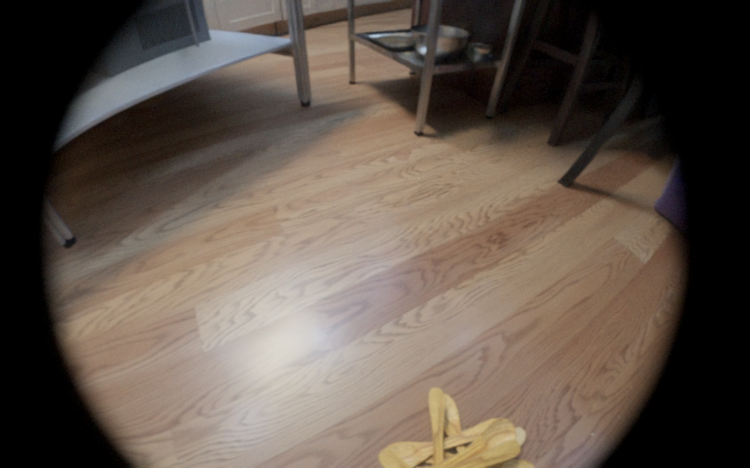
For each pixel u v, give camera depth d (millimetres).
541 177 807
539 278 569
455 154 875
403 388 430
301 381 435
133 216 678
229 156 856
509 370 447
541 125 1040
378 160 846
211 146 898
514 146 921
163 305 515
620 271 580
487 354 465
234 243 622
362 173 801
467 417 401
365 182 773
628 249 624
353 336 486
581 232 659
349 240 632
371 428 392
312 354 464
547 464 351
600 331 487
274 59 1543
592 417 388
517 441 339
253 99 1150
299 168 814
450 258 602
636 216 705
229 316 506
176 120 1038
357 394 424
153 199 722
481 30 1004
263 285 551
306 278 563
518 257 605
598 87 850
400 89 1227
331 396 421
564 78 1118
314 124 994
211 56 845
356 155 862
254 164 826
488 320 507
